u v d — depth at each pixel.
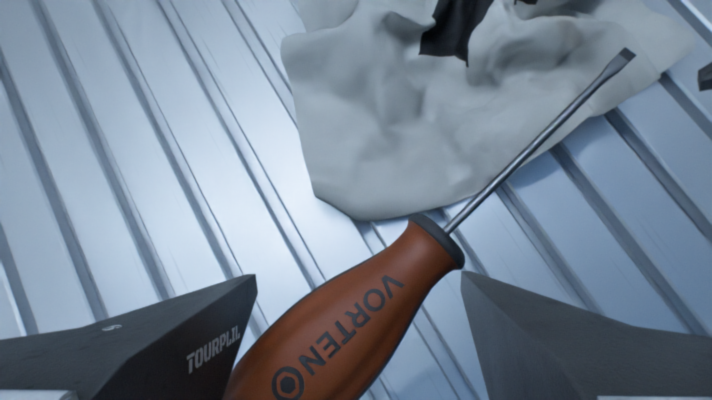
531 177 0.233
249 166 0.261
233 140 0.257
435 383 0.212
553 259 0.233
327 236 0.234
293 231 0.249
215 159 0.251
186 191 0.249
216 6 0.277
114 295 0.236
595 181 0.229
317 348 0.083
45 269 0.243
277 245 0.235
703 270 0.214
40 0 0.304
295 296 0.228
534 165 0.234
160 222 0.244
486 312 0.077
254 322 0.233
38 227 0.249
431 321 0.220
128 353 0.053
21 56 0.280
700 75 0.073
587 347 0.051
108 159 0.270
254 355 0.088
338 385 0.082
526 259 0.222
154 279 0.239
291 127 0.252
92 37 0.279
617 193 0.227
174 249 0.239
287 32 0.267
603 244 0.221
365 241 0.233
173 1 0.280
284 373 0.082
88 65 0.274
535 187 0.231
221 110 0.271
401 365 0.215
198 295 0.083
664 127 0.233
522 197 0.230
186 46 0.285
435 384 0.212
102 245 0.243
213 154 0.251
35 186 0.256
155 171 0.252
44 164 0.272
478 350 0.085
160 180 0.250
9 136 0.266
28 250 0.246
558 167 0.233
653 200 0.224
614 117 0.243
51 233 0.248
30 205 0.253
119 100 0.266
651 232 0.221
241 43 0.268
